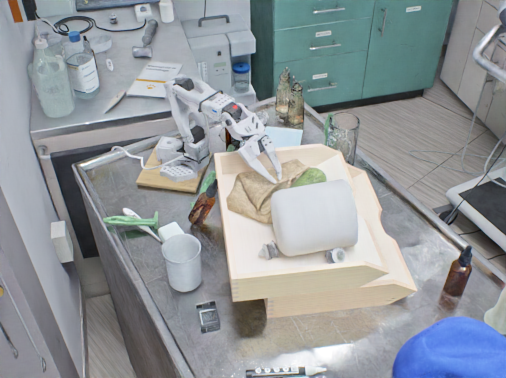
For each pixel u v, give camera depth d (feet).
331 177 3.987
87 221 6.058
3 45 5.093
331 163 4.072
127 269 3.712
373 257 3.390
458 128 9.679
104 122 5.547
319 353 3.274
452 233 3.888
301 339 3.346
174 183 4.336
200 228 4.033
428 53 9.519
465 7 9.354
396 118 9.931
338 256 3.373
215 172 3.935
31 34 6.884
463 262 3.371
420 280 3.654
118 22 7.090
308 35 8.728
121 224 3.982
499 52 8.720
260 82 9.997
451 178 8.735
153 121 5.679
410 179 8.737
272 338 3.357
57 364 4.894
